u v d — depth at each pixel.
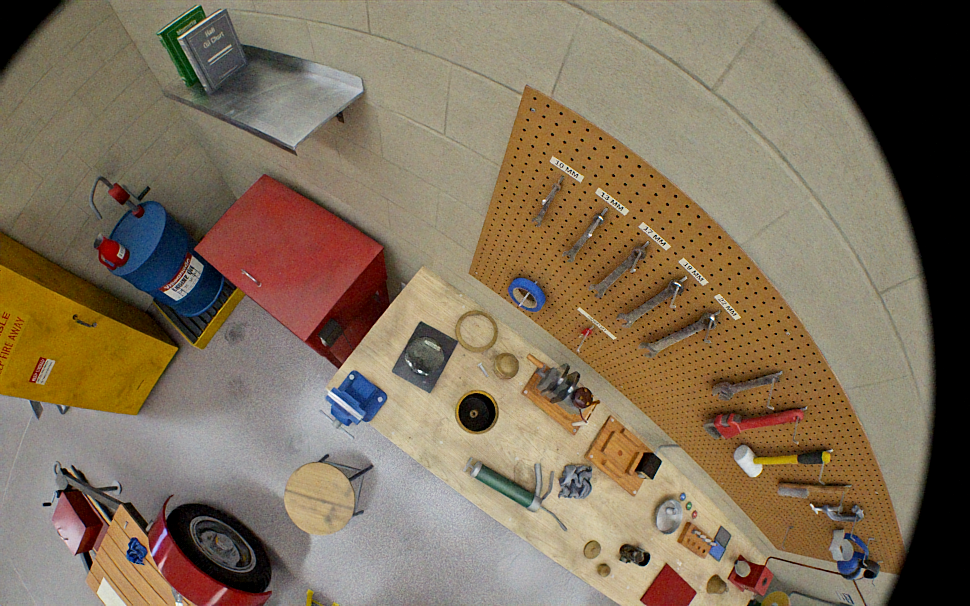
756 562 1.199
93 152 1.141
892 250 0.174
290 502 1.546
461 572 2.080
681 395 0.861
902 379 0.241
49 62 0.588
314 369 2.272
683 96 0.307
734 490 0.995
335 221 1.412
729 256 0.439
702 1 0.172
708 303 0.554
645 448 1.278
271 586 2.044
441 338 1.338
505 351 1.354
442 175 0.844
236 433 2.201
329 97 0.690
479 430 1.262
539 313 1.086
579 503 1.265
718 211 0.413
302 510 1.542
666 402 0.949
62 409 2.192
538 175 0.616
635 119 0.395
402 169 0.925
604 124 0.442
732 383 0.655
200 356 2.281
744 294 0.466
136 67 1.006
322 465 1.577
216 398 2.236
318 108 0.683
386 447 2.200
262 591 1.699
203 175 1.942
